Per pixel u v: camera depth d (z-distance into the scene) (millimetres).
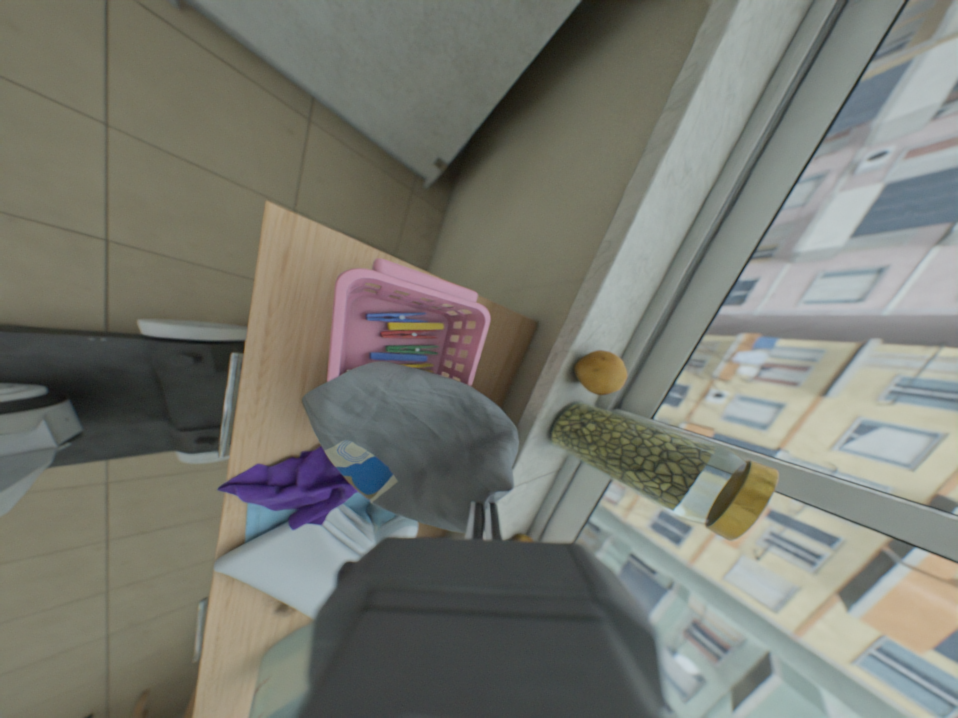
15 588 660
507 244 549
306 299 209
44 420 390
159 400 572
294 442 253
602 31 425
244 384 207
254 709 389
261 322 197
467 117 548
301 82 586
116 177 505
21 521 618
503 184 611
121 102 476
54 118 446
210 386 603
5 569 635
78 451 529
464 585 72
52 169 463
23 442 380
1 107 417
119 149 495
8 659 710
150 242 563
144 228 550
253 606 306
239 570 247
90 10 427
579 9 487
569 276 389
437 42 422
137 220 541
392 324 250
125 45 457
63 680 813
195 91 519
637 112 342
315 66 510
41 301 511
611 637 58
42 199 469
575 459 392
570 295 381
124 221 531
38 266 494
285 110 602
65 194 480
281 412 234
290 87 592
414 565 79
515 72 441
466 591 70
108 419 537
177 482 779
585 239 376
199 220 592
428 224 918
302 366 228
